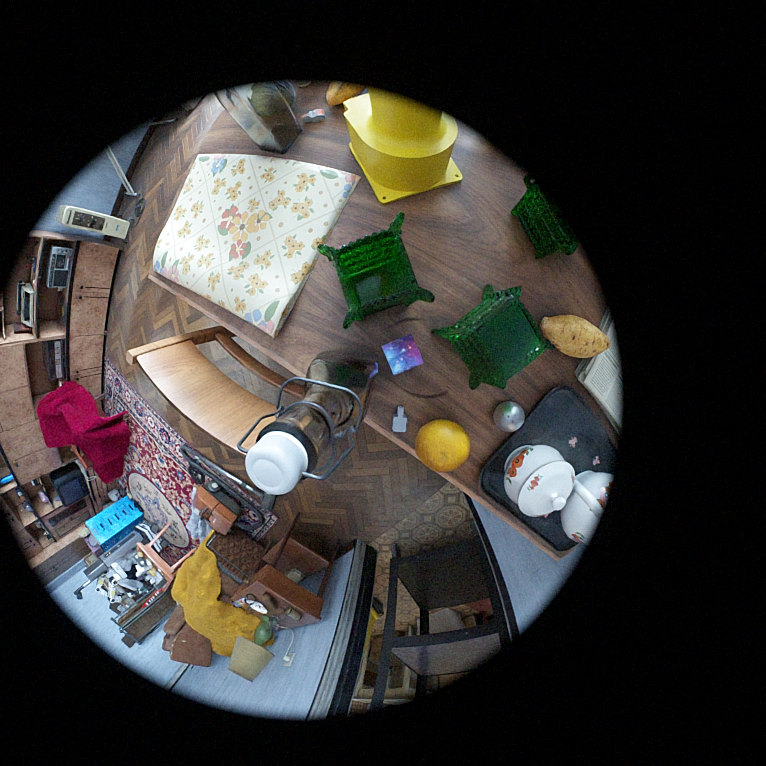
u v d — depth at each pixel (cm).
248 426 37.1
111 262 139.6
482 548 79.5
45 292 118.6
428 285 24.6
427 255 23.5
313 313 31.2
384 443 108.9
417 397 29.1
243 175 27.7
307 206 26.4
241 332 36.6
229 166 27.8
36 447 146.8
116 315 166.0
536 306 19.6
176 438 172.3
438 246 22.6
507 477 22.8
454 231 21.2
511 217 17.4
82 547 252.1
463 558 88.8
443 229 21.7
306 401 10.6
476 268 21.6
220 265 32.4
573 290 16.4
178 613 160.2
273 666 83.2
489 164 15.6
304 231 27.8
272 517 155.2
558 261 16.3
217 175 29.0
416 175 17.7
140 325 154.7
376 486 117.3
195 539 219.6
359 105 13.8
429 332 26.3
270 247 30.2
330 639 74.1
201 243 33.7
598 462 18.7
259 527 157.3
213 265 32.7
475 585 89.8
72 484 207.3
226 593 125.3
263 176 26.8
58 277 106.4
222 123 25.2
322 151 23.0
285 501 145.9
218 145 27.2
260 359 121.8
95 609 220.0
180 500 202.5
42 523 173.0
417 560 99.1
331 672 57.0
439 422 23.8
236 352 54.7
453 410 27.7
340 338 30.9
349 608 87.9
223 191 29.7
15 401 111.2
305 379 12.3
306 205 26.4
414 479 108.0
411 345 24.2
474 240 20.6
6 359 91.6
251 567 146.1
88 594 233.2
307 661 70.2
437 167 16.1
